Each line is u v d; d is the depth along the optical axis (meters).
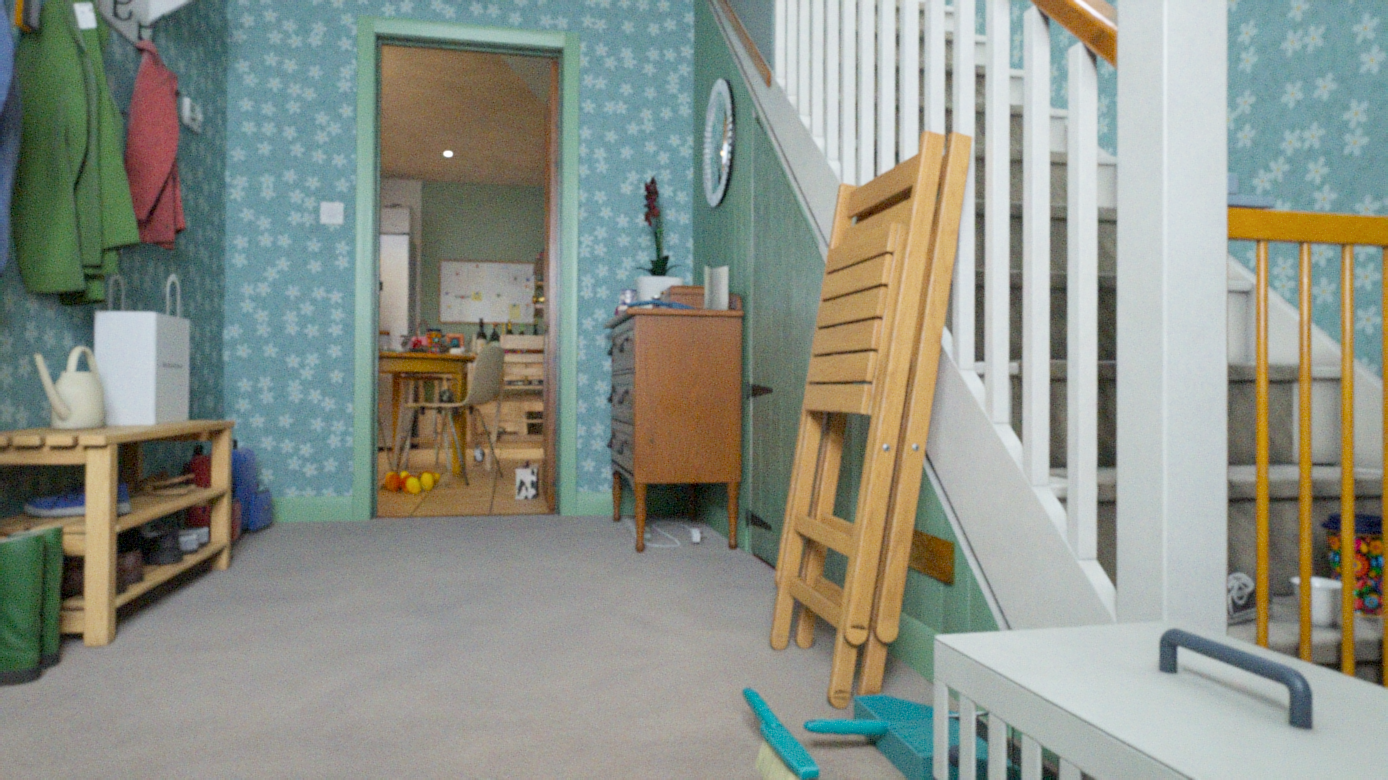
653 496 3.913
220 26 3.507
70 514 2.036
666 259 3.535
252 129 3.613
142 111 2.622
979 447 1.530
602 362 3.882
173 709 1.510
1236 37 2.134
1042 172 1.385
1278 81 2.016
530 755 1.330
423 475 4.745
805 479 1.888
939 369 1.675
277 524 3.550
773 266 2.738
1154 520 1.113
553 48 3.854
